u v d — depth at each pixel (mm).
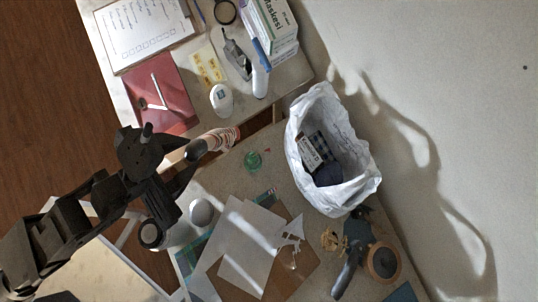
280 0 923
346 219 925
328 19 821
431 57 536
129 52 1005
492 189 526
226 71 1012
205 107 982
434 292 878
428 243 800
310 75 1025
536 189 449
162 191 444
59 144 1684
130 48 1008
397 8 566
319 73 1022
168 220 427
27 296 380
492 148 493
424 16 515
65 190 1633
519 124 433
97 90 1762
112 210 384
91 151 1684
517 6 375
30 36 1814
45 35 1820
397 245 918
